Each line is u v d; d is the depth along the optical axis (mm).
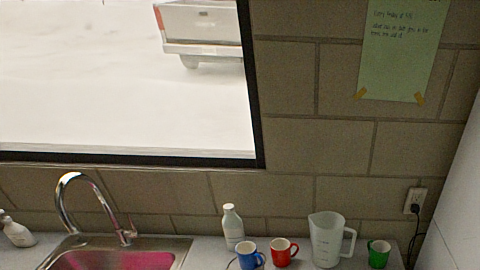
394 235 1335
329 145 1045
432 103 952
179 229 1304
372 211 1242
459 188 971
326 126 999
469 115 918
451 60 870
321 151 1060
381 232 1322
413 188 1153
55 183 1145
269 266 1195
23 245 1215
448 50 853
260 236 1333
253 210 1236
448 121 993
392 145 1047
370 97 936
